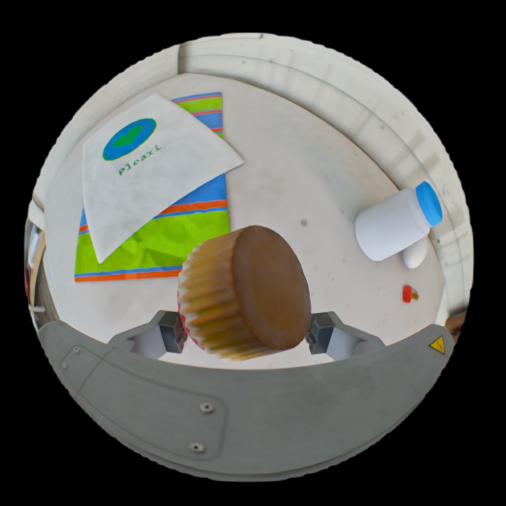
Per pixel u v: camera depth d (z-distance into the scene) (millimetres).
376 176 210
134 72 140
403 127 144
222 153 183
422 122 74
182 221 164
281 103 226
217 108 205
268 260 78
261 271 71
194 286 68
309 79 205
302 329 78
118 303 143
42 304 718
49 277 139
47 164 108
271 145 197
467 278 118
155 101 208
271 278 75
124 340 59
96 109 172
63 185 160
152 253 155
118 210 159
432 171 150
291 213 178
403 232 119
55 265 136
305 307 87
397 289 175
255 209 175
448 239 194
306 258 170
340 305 164
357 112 209
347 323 161
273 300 70
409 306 173
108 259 148
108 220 155
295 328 75
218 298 61
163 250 157
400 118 132
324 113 265
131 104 210
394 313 168
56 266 136
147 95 219
